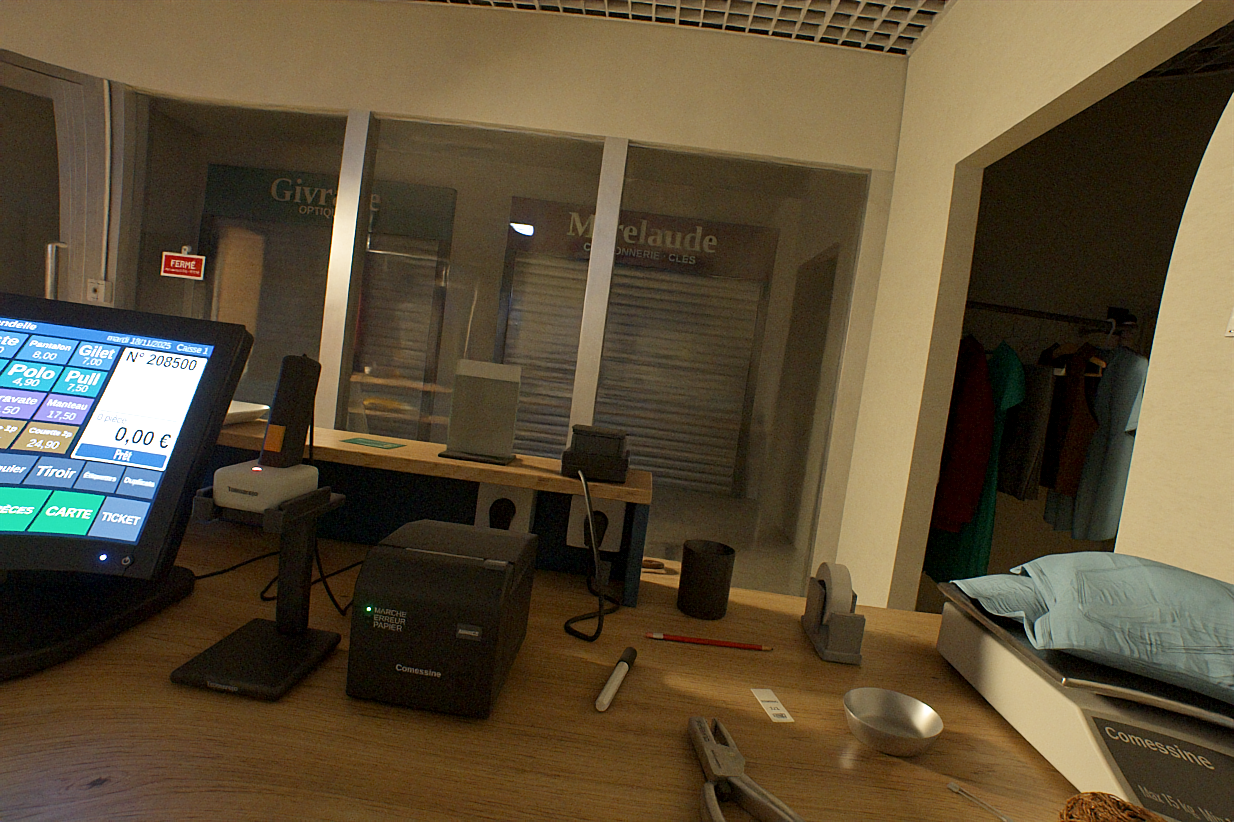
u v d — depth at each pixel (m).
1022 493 2.344
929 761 0.628
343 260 2.811
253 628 0.689
